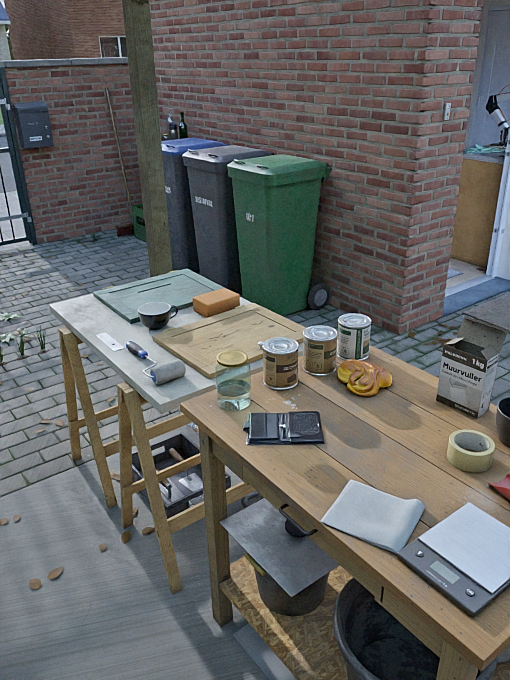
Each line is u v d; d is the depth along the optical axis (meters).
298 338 2.042
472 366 1.466
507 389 3.222
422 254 3.717
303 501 1.242
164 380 1.801
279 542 1.633
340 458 1.370
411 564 1.068
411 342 3.751
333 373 1.727
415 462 1.352
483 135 7.149
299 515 1.320
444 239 3.797
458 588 1.017
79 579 2.107
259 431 1.453
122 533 2.306
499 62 6.735
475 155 4.743
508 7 6.477
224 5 4.338
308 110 3.941
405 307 3.799
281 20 3.906
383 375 1.637
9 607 2.004
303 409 1.558
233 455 1.420
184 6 4.752
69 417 2.547
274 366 1.619
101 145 5.857
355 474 1.322
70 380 2.434
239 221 3.949
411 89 3.249
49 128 5.386
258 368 1.904
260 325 2.151
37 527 2.342
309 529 1.302
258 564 1.646
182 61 4.997
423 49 3.119
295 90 3.985
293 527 1.655
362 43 3.425
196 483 2.544
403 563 1.088
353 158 3.737
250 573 1.871
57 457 2.749
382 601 1.157
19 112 5.195
